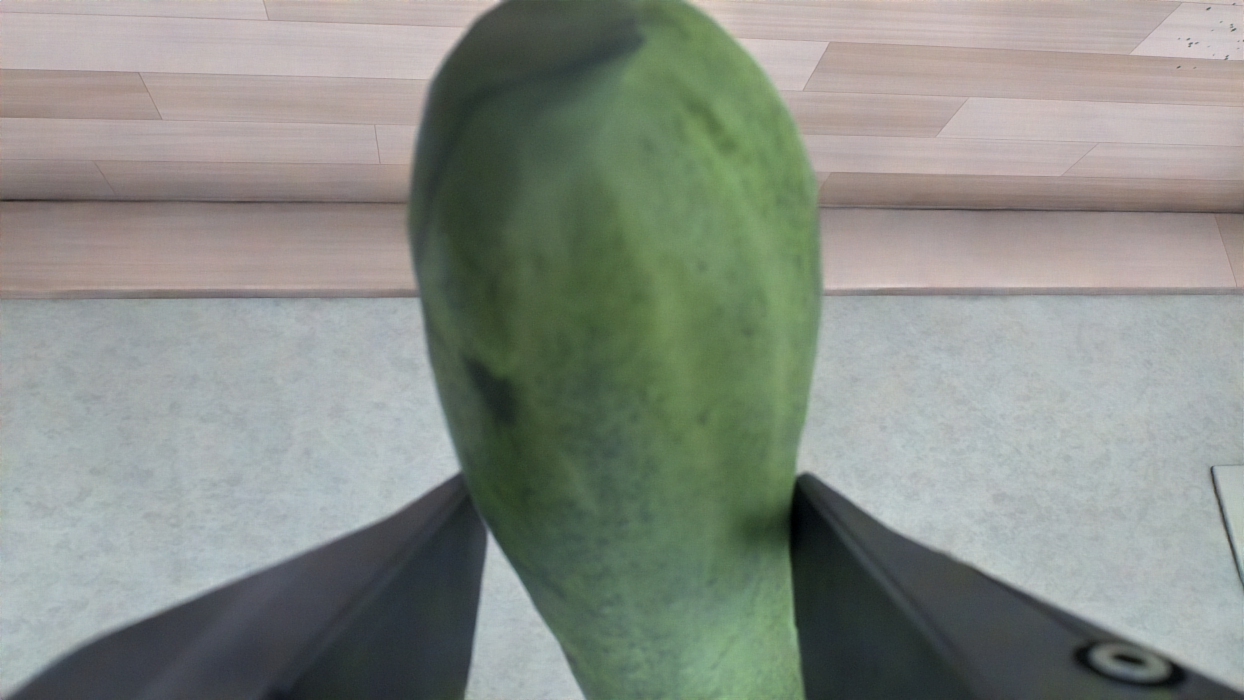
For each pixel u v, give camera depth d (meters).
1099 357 0.652
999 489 0.607
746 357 0.092
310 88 0.485
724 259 0.084
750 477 0.106
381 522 0.108
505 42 0.084
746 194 0.083
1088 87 0.528
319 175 0.565
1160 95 0.540
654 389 0.089
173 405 0.553
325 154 0.544
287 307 0.583
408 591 0.098
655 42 0.079
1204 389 0.655
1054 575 0.592
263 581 0.089
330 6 0.429
